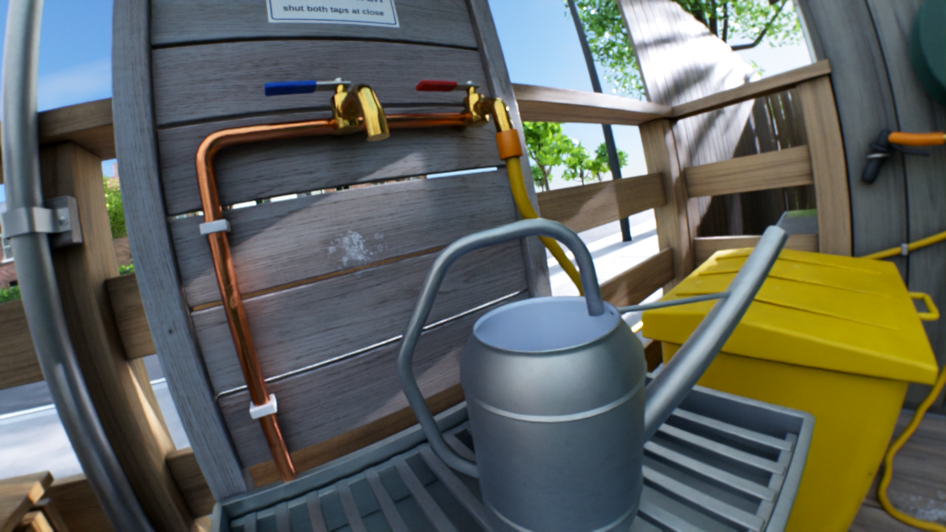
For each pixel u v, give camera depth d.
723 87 1.716
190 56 0.324
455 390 0.569
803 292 0.419
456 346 0.471
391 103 0.438
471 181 0.491
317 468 0.355
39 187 0.258
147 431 0.345
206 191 0.313
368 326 0.414
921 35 0.235
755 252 0.240
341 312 0.400
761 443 0.225
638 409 0.199
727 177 0.856
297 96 0.381
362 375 0.408
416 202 0.449
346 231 0.406
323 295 0.391
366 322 0.413
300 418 0.371
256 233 0.359
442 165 0.470
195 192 0.330
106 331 0.321
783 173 0.694
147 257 0.294
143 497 0.317
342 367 0.397
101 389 0.309
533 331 0.345
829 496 0.273
